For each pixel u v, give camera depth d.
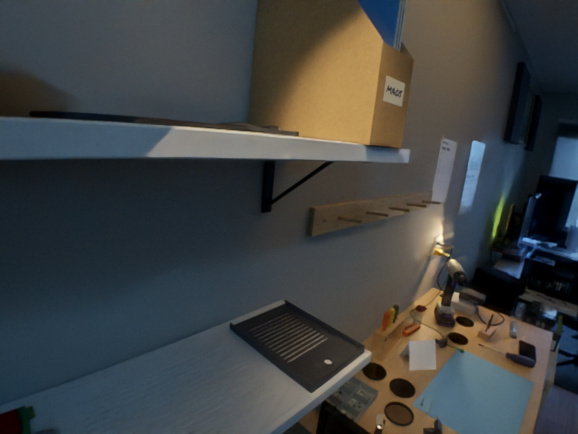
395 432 0.754
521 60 2.135
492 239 2.773
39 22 0.307
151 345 0.512
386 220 1.039
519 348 1.119
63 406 0.371
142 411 0.388
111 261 0.434
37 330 0.378
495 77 1.668
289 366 0.508
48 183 0.356
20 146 0.148
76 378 0.428
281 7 0.452
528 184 3.641
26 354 0.372
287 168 0.648
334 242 0.841
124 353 0.478
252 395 0.443
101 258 0.423
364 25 0.360
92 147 0.175
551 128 3.399
